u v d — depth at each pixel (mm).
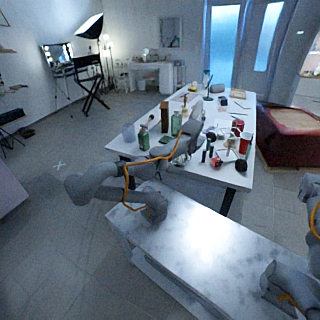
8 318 909
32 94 3060
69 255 1186
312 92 2752
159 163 586
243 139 857
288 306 435
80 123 3110
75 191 387
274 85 3328
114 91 4691
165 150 597
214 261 581
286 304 438
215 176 796
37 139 2733
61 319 881
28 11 2660
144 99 3947
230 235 661
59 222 1430
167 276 915
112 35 4289
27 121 3109
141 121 1284
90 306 924
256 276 521
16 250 1203
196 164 870
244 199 1590
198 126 663
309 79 2669
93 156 2244
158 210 673
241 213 1464
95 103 3973
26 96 2962
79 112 3584
